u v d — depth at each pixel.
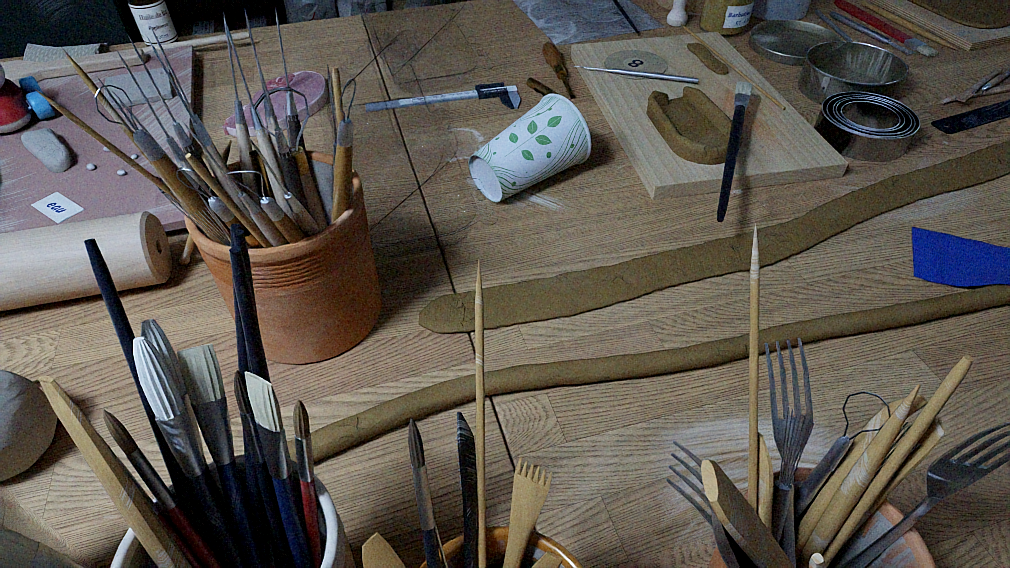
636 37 0.917
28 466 0.431
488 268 0.577
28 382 0.428
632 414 0.466
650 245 0.598
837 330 0.505
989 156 0.685
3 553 0.223
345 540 0.294
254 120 0.465
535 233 0.611
